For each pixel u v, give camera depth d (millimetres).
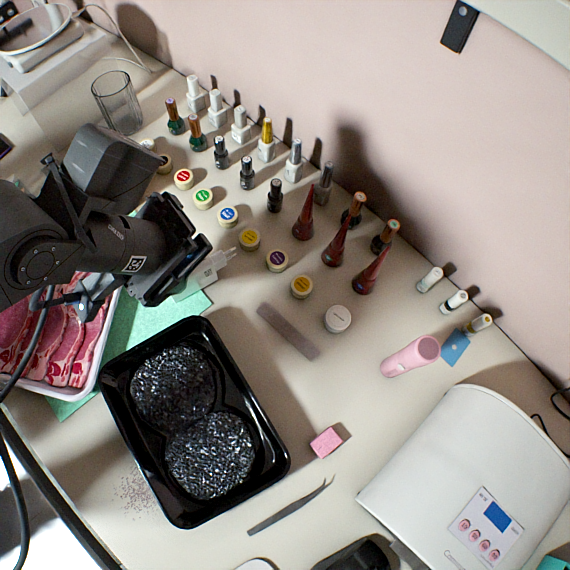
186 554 423
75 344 490
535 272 371
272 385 480
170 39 588
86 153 246
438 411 433
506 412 365
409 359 380
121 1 590
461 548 321
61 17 462
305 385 478
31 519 428
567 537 392
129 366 484
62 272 256
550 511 328
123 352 466
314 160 568
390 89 359
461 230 429
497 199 352
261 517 433
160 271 371
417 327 492
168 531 432
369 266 456
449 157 366
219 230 546
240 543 425
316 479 443
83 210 252
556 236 317
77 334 494
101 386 455
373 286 493
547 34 84
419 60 305
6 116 654
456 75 287
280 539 424
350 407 467
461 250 453
